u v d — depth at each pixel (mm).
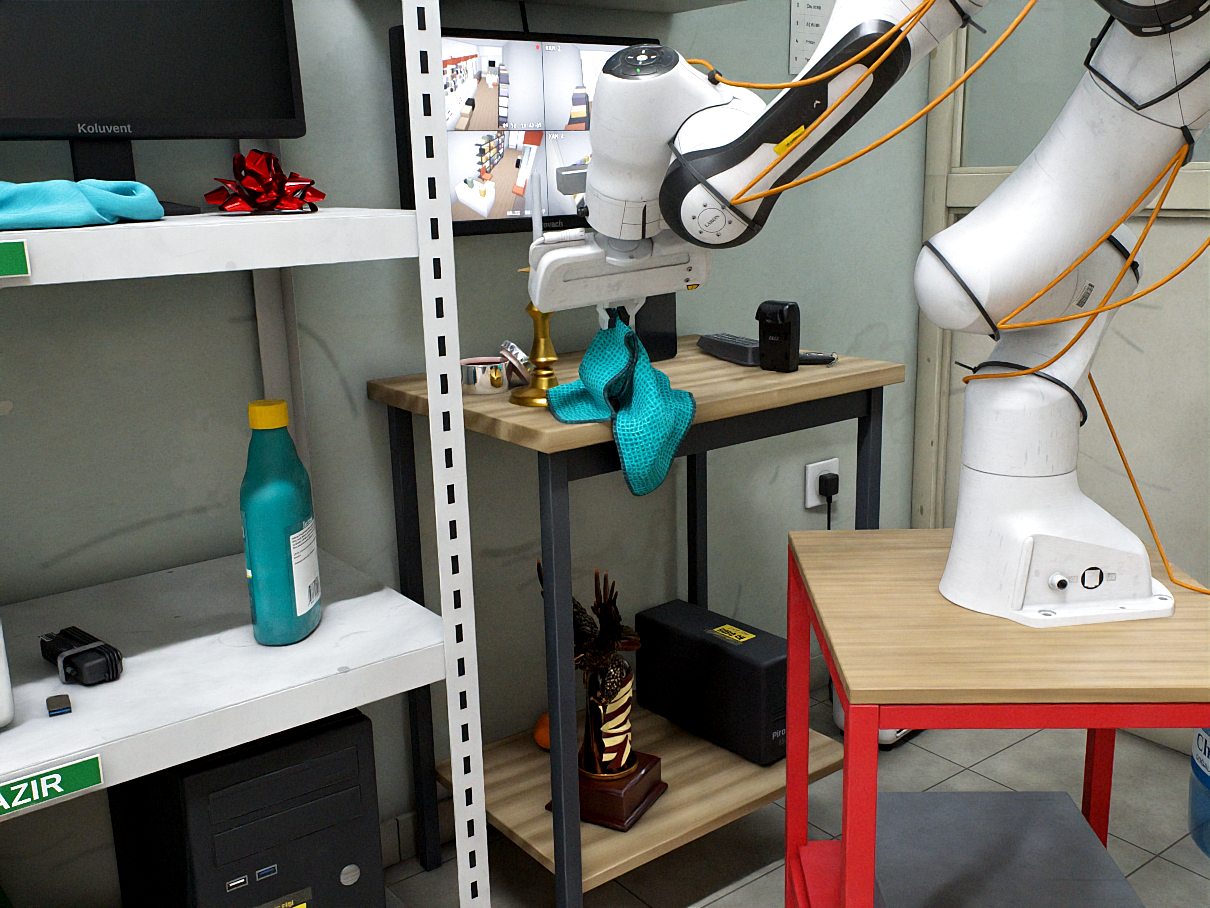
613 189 1150
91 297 1382
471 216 1550
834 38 976
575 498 1875
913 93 2195
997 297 1064
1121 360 2028
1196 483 1961
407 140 1479
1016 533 1148
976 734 2121
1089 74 1012
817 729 2153
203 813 1118
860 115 998
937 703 1020
